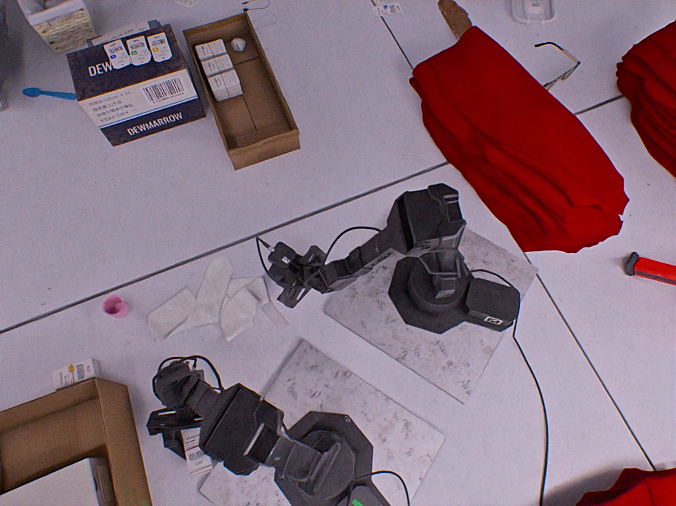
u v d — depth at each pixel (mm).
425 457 1035
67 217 1270
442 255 932
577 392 1097
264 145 1266
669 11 1515
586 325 1153
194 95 1294
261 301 1161
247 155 1277
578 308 1169
